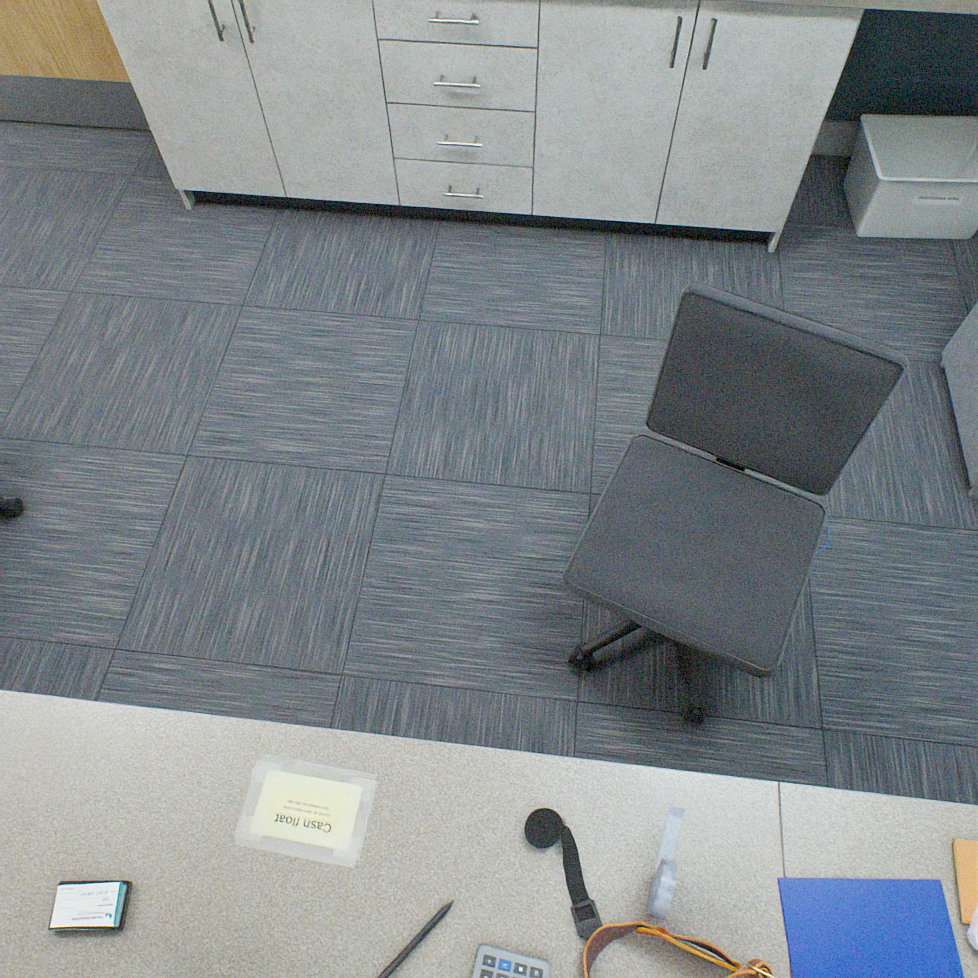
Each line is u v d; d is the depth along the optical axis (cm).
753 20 215.9
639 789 122.5
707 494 180.2
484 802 121.8
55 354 264.0
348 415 249.9
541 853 118.1
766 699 203.1
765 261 281.9
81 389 256.4
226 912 114.7
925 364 257.6
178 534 229.2
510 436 245.2
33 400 254.4
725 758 195.8
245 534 229.0
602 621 214.3
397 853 118.4
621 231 290.5
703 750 196.8
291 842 119.3
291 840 119.4
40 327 270.1
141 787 123.6
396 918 114.0
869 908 113.6
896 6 205.4
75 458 243.0
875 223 281.2
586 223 289.2
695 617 165.1
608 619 214.5
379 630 213.7
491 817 120.7
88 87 308.5
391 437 245.5
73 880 117.0
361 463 240.8
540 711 202.2
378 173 272.7
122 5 233.1
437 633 213.1
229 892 116.0
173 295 276.9
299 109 255.4
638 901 114.8
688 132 246.2
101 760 125.7
